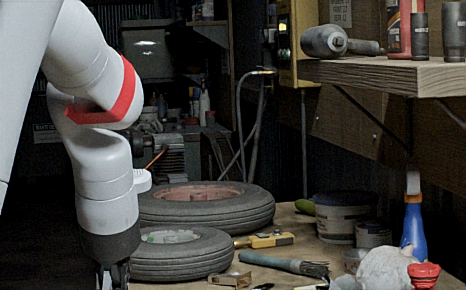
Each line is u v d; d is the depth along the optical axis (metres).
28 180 8.586
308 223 2.123
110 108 0.873
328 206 1.885
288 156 3.594
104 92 0.854
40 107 8.500
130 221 0.999
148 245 1.635
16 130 0.605
